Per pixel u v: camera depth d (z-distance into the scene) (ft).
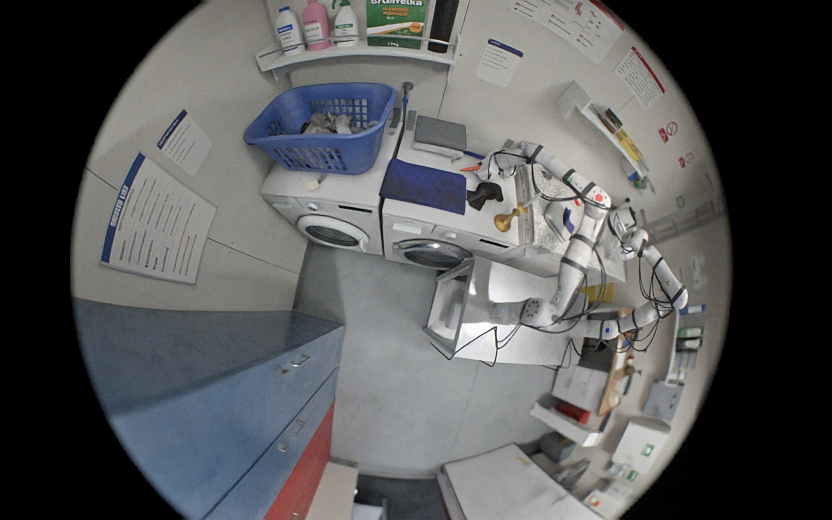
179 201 1.004
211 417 0.510
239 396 0.845
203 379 0.585
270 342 1.735
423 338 4.870
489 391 4.657
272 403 1.297
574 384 3.711
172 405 0.260
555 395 4.296
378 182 2.467
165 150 0.572
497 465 3.325
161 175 0.645
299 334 2.476
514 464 3.096
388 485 3.708
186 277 1.293
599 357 4.047
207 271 1.681
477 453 4.153
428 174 2.465
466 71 1.617
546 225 2.373
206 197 1.423
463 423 4.412
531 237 2.270
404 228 2.659
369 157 2.146
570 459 2.666
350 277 5.042
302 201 2.519
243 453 0.661
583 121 1.483
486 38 0.995
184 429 0.260
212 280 1.791
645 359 1.936
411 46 1.167
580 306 2.694
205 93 0.668
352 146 1.767
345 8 0.622
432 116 2.621
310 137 1.532
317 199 2.429
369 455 4.006
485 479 2.862
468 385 4.673
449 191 2.437
